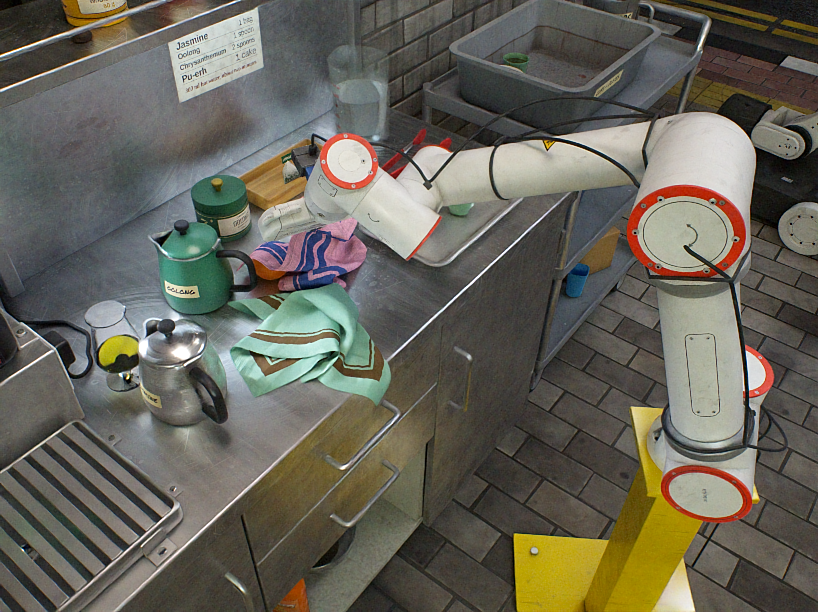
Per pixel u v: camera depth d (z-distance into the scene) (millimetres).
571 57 1970
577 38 1945
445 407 1449
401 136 1597
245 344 1105
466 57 1668
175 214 1370
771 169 2851
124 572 851
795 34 4254
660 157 788
